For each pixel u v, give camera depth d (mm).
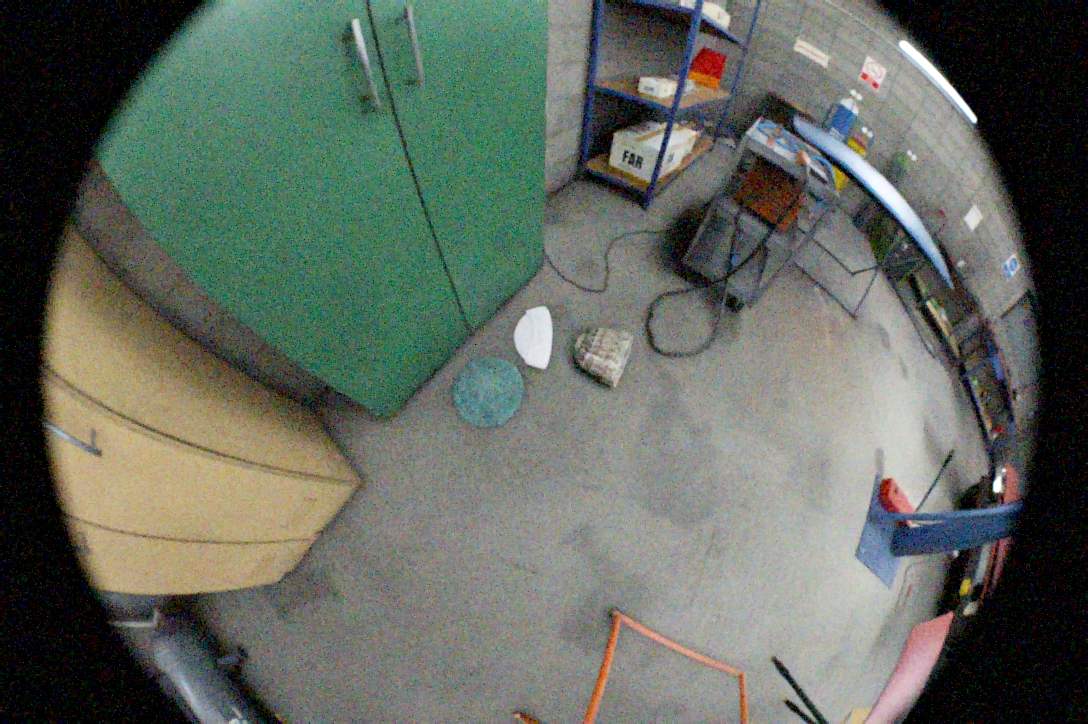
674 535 865
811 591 692
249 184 237
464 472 960
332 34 158
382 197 468
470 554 845
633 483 946
